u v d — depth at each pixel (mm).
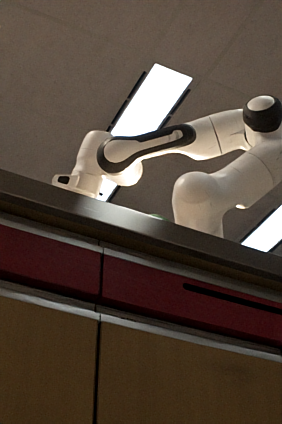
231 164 1543
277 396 896
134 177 1743
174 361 851
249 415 856
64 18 2823
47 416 726
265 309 999
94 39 2913
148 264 926
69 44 2934
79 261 873
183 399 823
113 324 840
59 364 771
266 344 971
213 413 832
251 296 984
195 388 841
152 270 923
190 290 954
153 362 835
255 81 3106
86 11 2795
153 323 892
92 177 1733
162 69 3058
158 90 3160
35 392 736
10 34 2886
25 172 3613
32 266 833
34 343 772
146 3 2765
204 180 1421
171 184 3695
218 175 1492
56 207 879
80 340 804
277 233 4070
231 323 934
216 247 977
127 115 3289
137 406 787
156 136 1661
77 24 2848
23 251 840
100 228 913
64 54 2978
